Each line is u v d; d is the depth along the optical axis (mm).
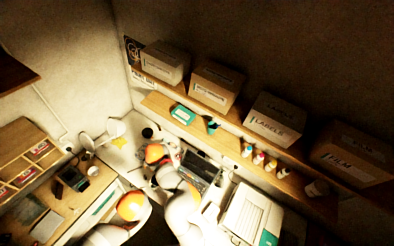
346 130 750
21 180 964
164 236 1987
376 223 1090
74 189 1269
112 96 1541
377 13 544
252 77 910
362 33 590
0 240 1109
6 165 821
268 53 792
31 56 886
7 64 758
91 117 1449
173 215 870
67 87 1136
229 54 897
